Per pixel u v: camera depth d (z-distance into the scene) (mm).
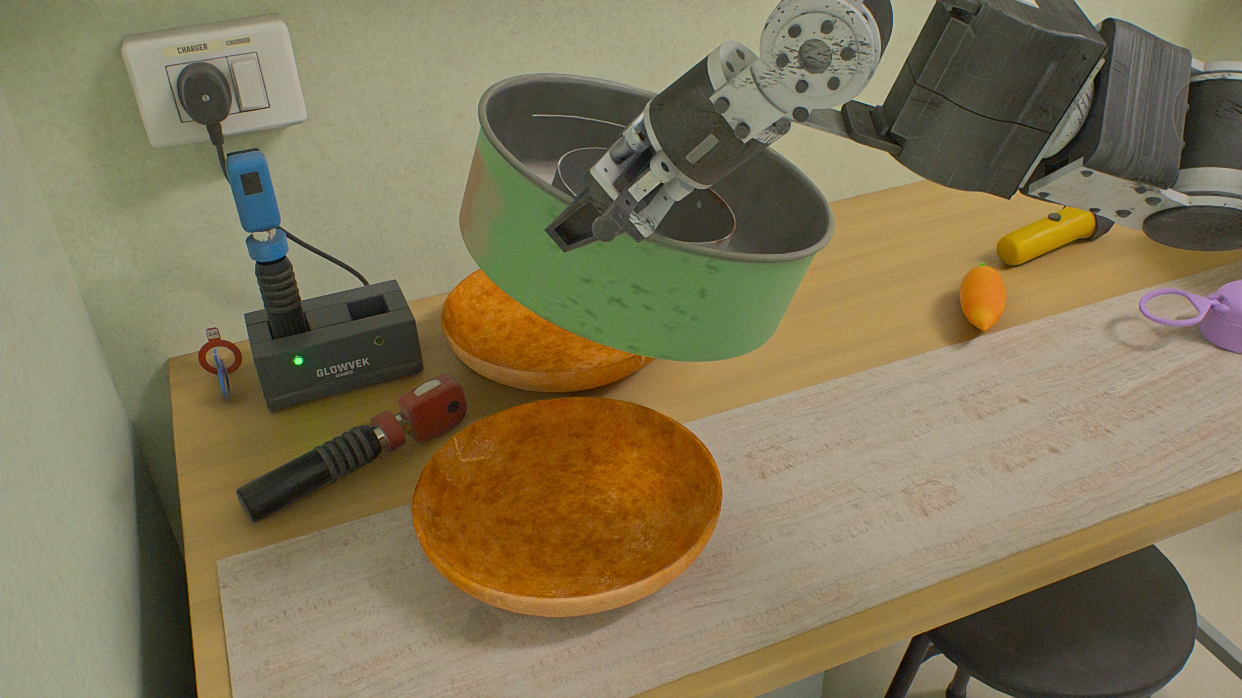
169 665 904
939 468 836
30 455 642
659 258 623
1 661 496
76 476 747
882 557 759
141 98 854
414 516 741
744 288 653
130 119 895
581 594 718
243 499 801
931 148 522
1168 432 861
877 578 743
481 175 676
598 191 551
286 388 922
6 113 840
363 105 965
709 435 881
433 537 750
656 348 661
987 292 974
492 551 760
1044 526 778
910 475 830
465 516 785
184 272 981
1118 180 513
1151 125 507
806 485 825
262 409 939
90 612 685
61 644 601
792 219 785
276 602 746
